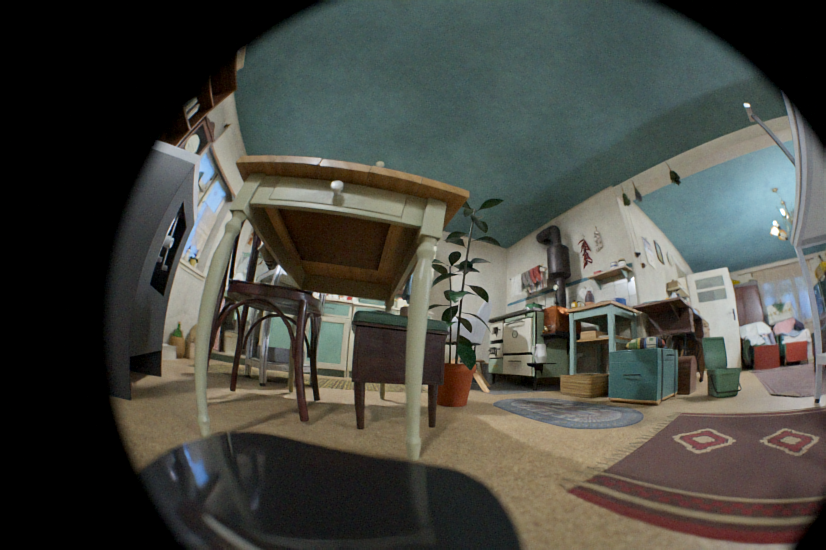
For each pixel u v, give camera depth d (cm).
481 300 365.2
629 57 52.4
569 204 260.9
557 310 207.1
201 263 109.6
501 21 42.7
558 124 141.3
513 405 128.4
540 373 210.2
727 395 87.6
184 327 90.4
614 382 128.3
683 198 194.2
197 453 8.0
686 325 151.0
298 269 92.0
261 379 88.6
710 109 62.4
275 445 18.1
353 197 46.3
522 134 158.7
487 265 380.0
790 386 58.8
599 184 213.8
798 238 29.8
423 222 54.6
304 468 16.1
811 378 51.0
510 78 97.4
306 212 44.1
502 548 10.6
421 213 55.7
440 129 153.0
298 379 55.8
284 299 57.1
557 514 26.6
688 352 194.8
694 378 129.3
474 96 117.0
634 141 139.0
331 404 89.4
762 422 36.3
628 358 122.4
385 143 161.8
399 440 59.5
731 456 27.7
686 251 316.2
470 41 61.8
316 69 53.4
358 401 64.4
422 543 10.5
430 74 91.0
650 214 246.4
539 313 219.0
